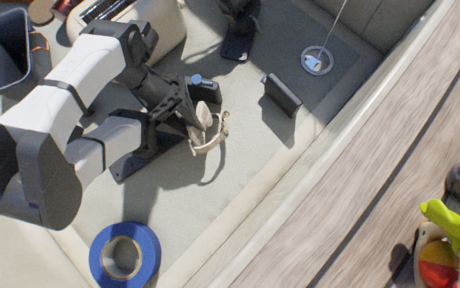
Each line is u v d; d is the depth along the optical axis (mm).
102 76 382
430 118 273
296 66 751
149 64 701
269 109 706
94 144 400
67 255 567
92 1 586
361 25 760
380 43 757
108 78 397
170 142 656
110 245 554
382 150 257
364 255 226
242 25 716
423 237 218
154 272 549
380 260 225
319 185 244
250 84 727
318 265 222
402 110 272
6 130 271
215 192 633
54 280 474
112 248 570
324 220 234
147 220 604
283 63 752
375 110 272
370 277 220
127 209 609
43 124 274
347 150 256
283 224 233
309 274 219
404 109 273
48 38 745
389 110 271
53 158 273
